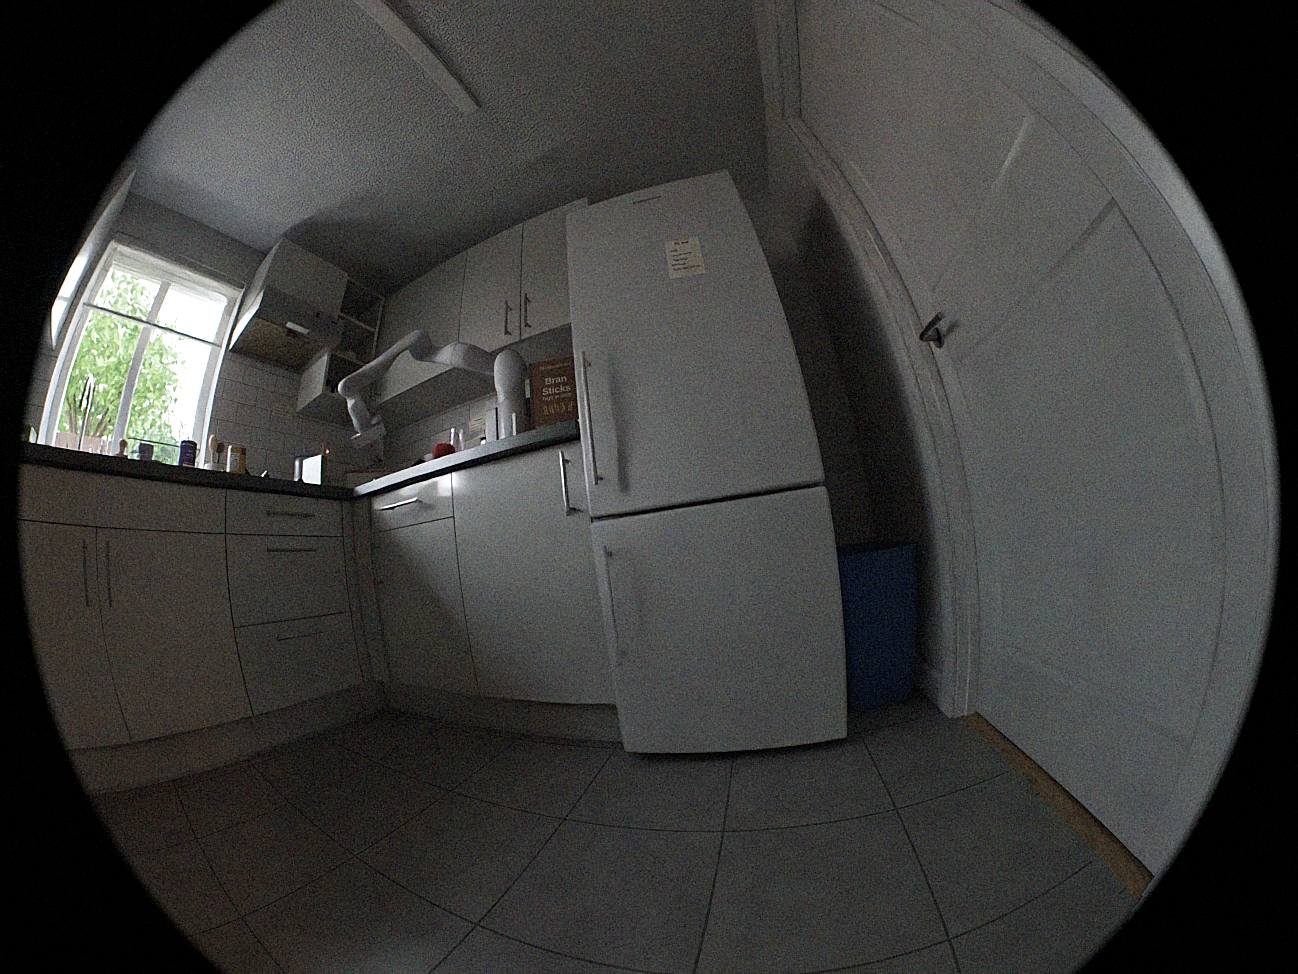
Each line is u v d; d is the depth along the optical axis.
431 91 0.662
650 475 0.867
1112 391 0.226
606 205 0.957
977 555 0.681
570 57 0.683
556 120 0.988
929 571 0.857
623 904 0.379
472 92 0.738
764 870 0.417
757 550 0.797
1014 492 0.520
